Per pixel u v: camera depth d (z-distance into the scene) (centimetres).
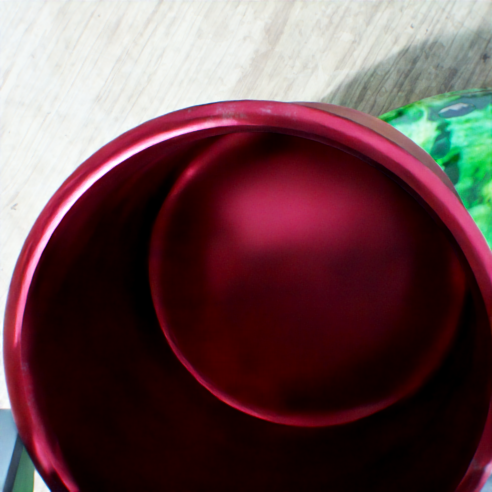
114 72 48.5
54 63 47.7
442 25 52.6
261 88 50.6
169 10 48.7
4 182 48.1
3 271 48.9
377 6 51.5
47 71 47.7
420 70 52.8
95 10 47.7
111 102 48.8
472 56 53.4
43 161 48.4
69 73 48.0
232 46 49.8
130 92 48.9
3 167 48.0
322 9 50.7
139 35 48.5
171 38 49.0
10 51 47.1
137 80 48.9
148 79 49.0
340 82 51.7
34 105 47.8
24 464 26.2
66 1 47.3
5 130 47.7
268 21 50.1
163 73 49.2
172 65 49.2
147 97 49.2
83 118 48.6
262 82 50.6
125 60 48.6
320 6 50.6
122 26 48.2
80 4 47.5
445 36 52.8
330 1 50.7
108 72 48.5
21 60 47.3
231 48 49.8
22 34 47.1
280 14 50.2
